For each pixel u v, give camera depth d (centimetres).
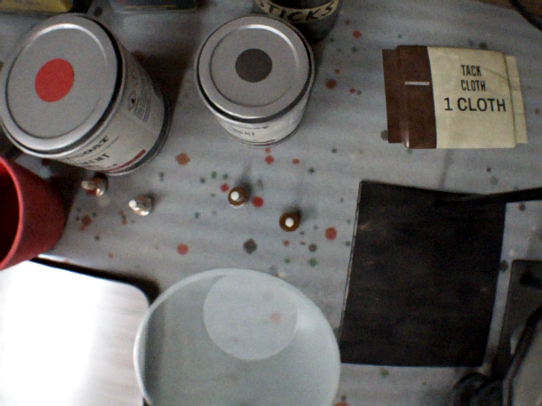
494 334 33.6
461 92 37.0
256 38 28.5
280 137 34.5
